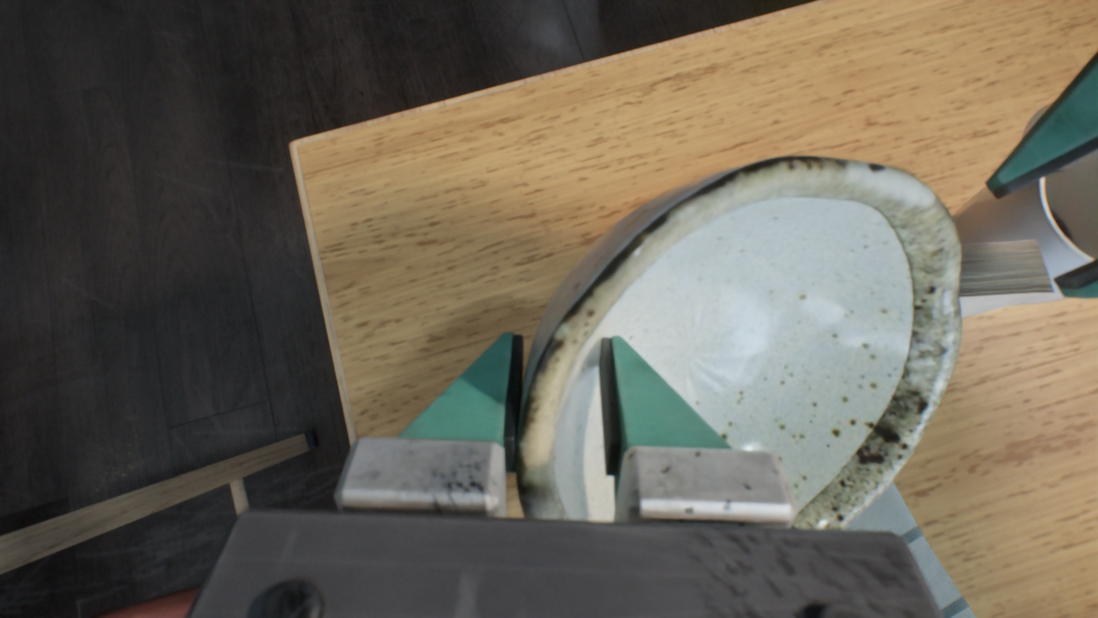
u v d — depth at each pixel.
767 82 0.376
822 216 0.113
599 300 0.090
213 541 1.026
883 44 0.380
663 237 0.089
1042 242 0.256
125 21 1.273
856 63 0.378
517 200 0.362
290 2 1.273
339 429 1.065
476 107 0.377
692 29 1.234
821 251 0.125
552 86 0.379
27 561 0.539
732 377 0.146
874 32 0.382
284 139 1.199
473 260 0.354
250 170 1.185
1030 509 0.315
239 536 0.068
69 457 1.065
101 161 1.198
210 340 1.108
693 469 0.084
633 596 0.063
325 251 0.358
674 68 0.380
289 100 1.219
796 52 0.381
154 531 1.033
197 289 1.131
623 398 0.101
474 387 0.103
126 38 1.263
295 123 1.207
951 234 0.111
